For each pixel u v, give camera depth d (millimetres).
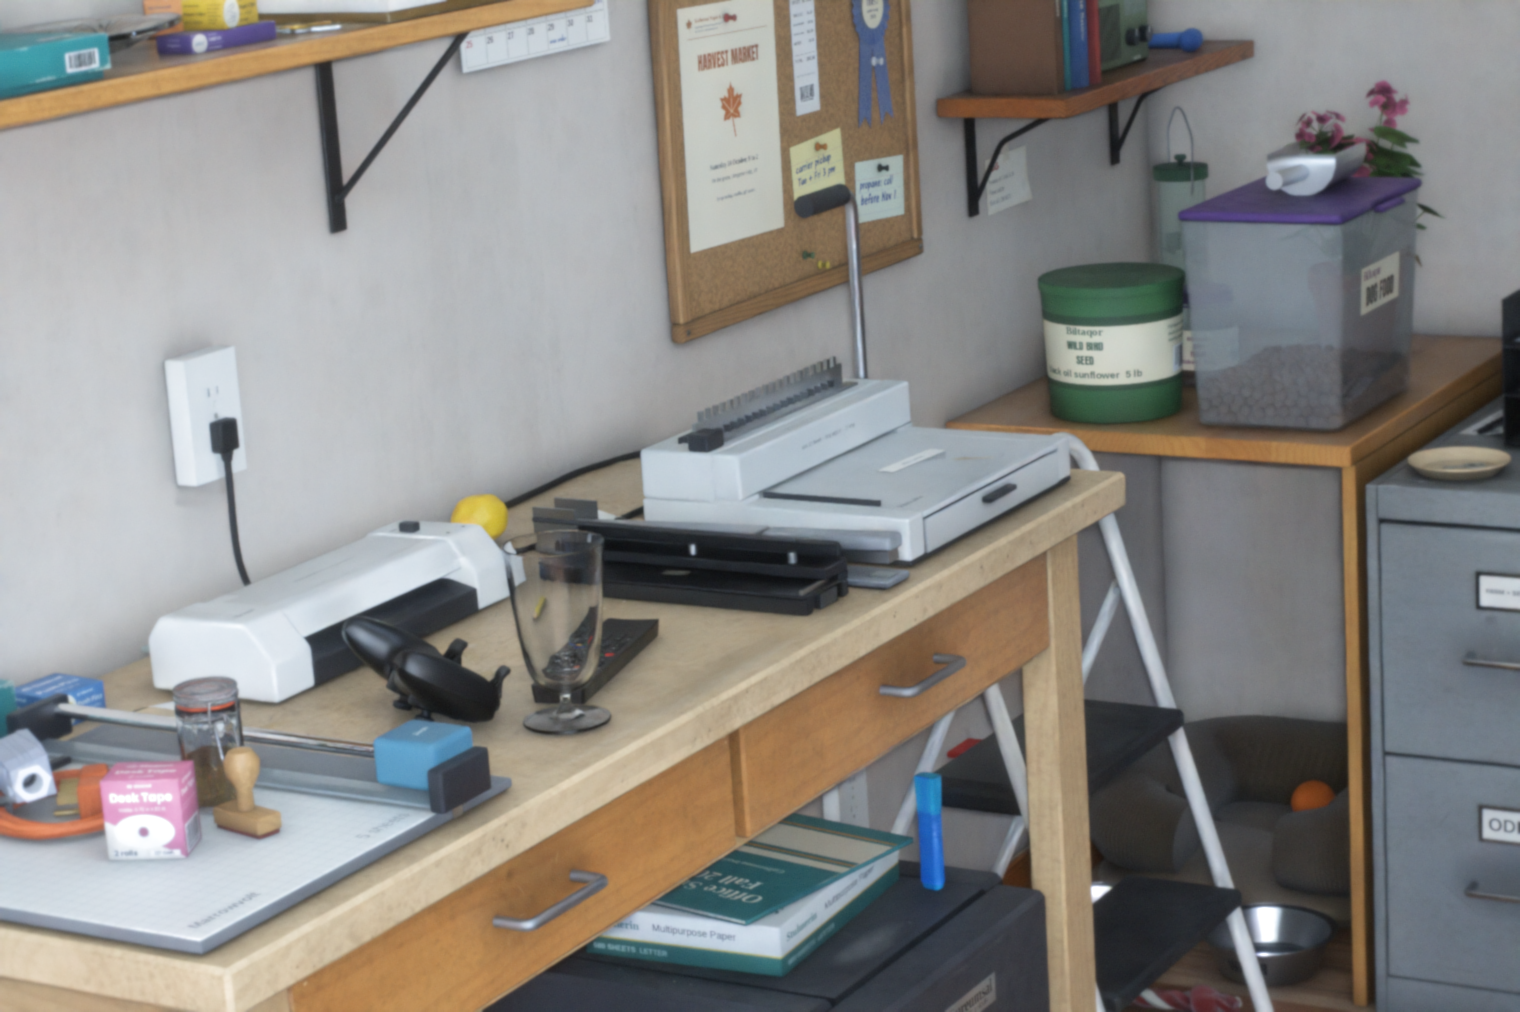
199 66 2684
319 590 2960
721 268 3889
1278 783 4900
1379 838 4264
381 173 3331
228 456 3092
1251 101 4853
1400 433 4307
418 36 2936
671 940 3296
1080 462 4139
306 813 2529
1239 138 4877
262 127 3165
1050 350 4393
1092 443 4329
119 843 2447
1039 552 3328
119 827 2444
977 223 4481
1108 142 4828
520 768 2652
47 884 2409
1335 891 4572
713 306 3879
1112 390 4344
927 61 4326
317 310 3257
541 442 3610
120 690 2941
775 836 3478
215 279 3120
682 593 3094
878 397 3478
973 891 3446
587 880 2691
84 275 2964
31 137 2893
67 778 2609
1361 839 4290
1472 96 4683
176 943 2292
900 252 4256
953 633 3268
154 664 2920
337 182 3263
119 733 2777
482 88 3472
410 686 2713
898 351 4309
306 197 3230
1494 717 4144
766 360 4017
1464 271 4750
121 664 3041
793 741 3005
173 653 2905
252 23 2825
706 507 3269
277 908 2352
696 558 3123
